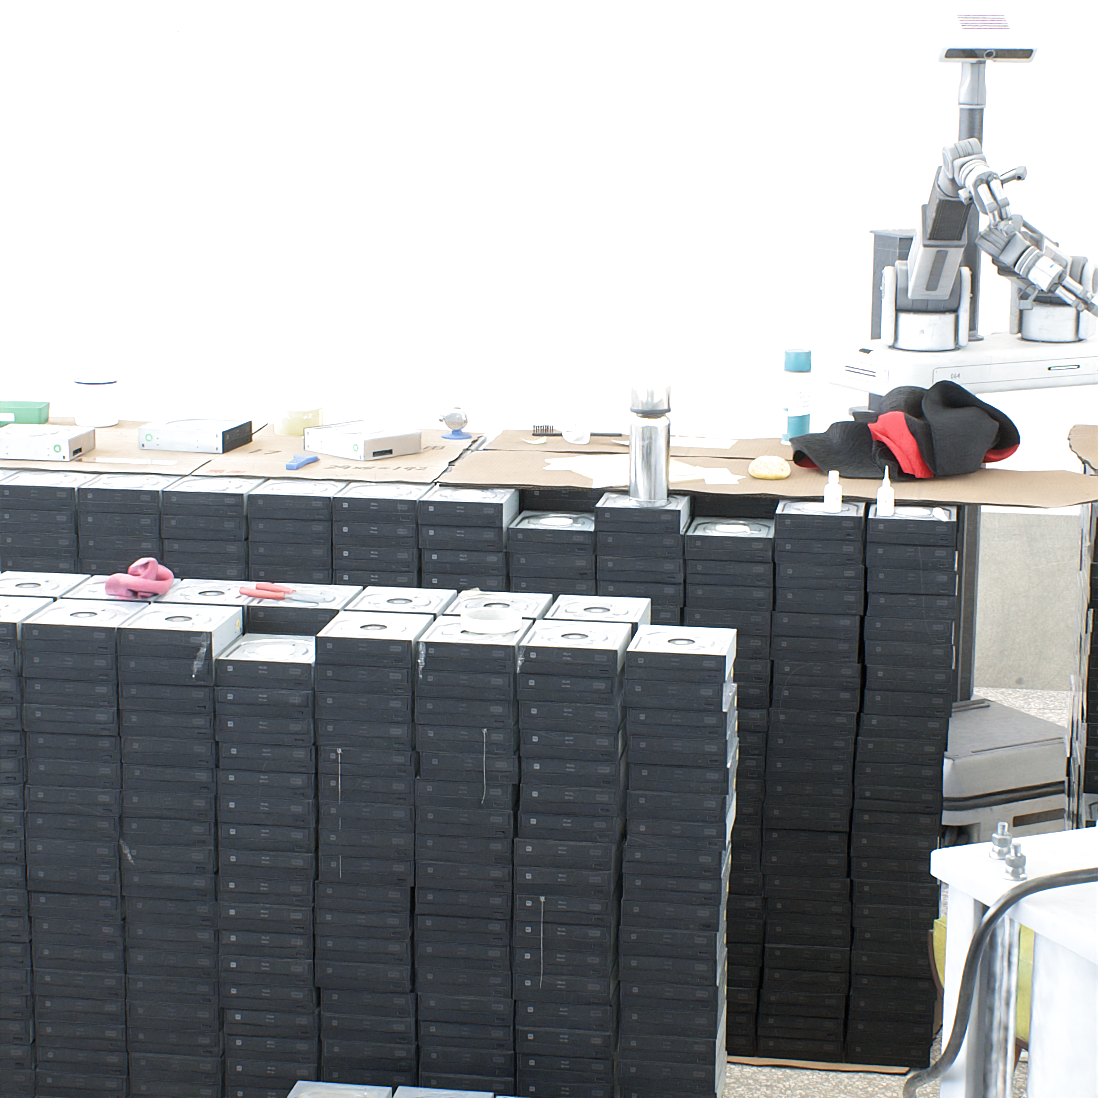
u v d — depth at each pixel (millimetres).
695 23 6994
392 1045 4060
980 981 3141
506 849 3968
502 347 7244
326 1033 4073
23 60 7288
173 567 4654
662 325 7165
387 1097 3982
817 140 7006
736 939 4632
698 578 4514
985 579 7164
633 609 4151
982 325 7036
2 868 4099
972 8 5589
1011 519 7122
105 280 7376
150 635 3986
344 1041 4071
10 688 4039
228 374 7375
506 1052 4036
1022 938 4011
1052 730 5822
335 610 4124
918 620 4472
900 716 4510
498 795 3953
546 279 7188
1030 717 5925
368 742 3970
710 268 7115
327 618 4127
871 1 6914
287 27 7160
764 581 4497
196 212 7299
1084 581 5040
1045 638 7171
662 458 4497
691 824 3917
